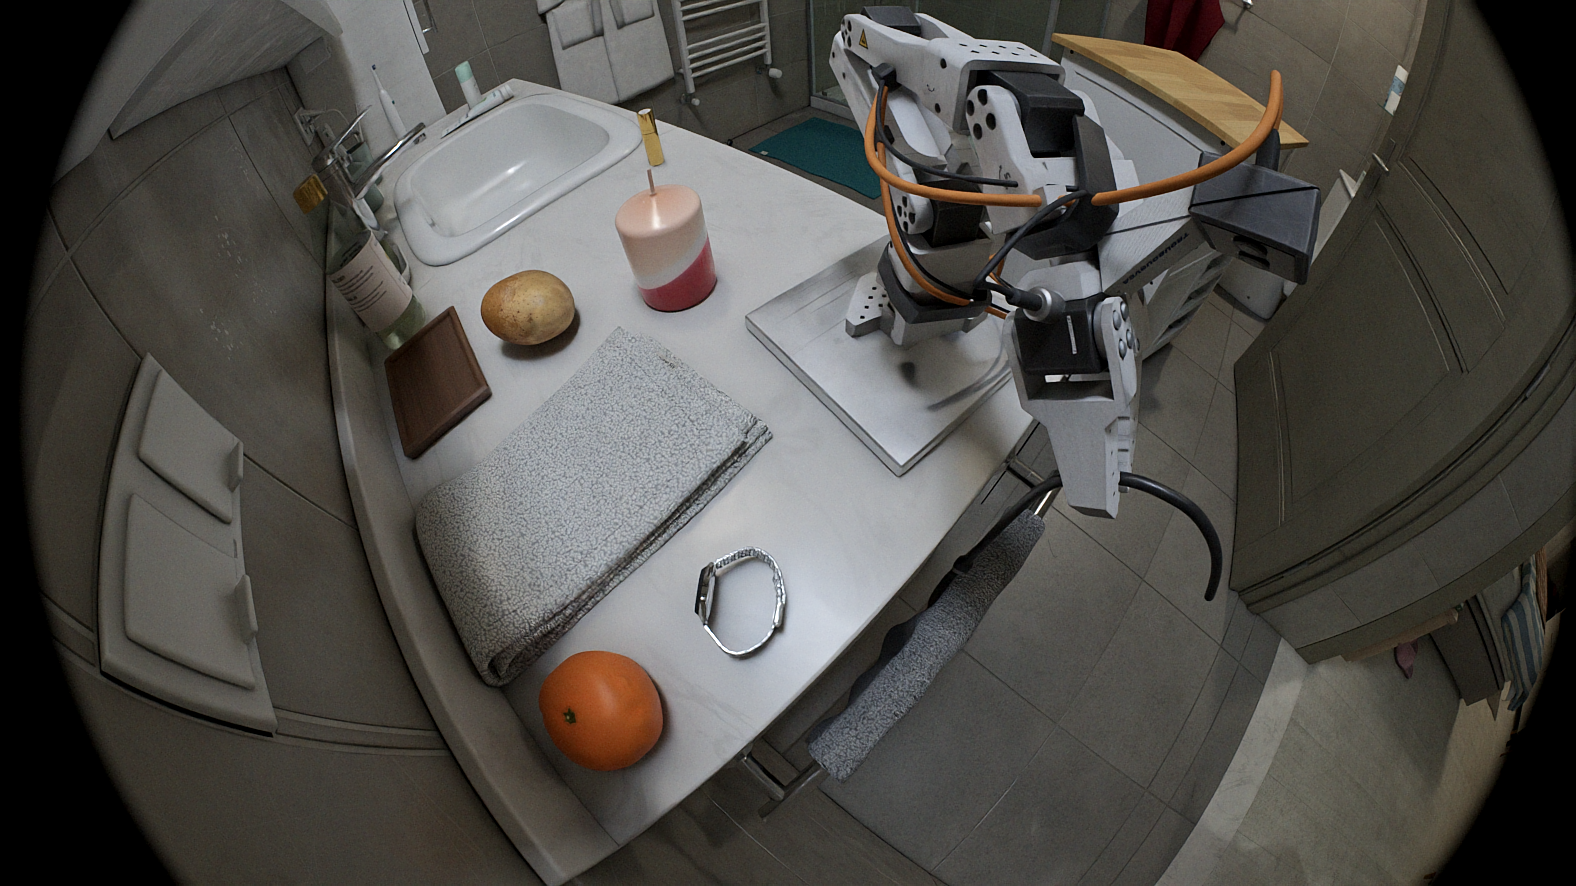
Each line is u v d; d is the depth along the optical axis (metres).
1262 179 0.085
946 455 0.320
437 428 0.333
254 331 0.192
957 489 0.307
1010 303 0.134
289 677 0.096
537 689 0.242
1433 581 0.352
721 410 0.326
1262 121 0.075
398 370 0.377
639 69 1.591
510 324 0.345
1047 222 0.154
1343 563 0.608
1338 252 0.773
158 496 0.058
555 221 0.495
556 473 0.301
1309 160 1.223
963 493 0.305
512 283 0.348
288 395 0.216
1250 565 0.919
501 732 0.199
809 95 2.417
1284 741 0.687
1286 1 0.789
